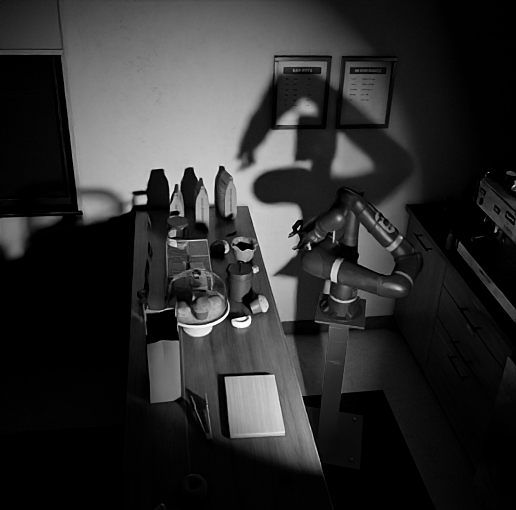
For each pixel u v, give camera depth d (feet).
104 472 10.608
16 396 12.084
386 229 8.684
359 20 11.003
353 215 9.195
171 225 10.469
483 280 10.105
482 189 10.331
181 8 10.488
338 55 11.245
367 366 13.211
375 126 11.921
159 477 6.714
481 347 10.145
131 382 7.956
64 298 12.806
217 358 8.414
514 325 9.413
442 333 11.603
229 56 10.978
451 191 12.925
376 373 13.032
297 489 6.644
